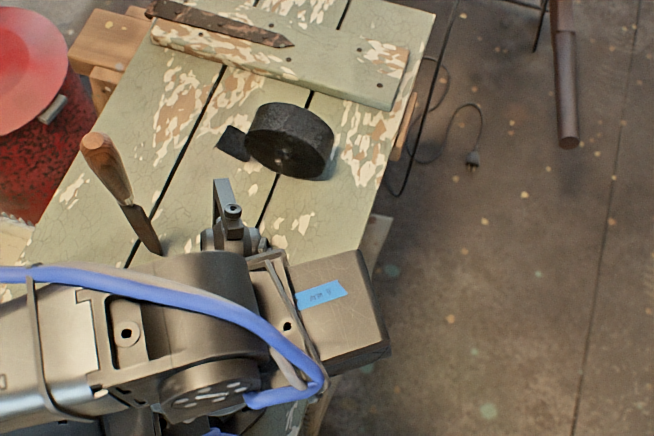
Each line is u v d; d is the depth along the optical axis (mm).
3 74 1167
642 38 1754
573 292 1435
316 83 805
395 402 1323
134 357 286
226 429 634
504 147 1592
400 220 1500
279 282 344
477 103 1647
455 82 1673
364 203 755
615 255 1476
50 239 726
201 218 742
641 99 1666
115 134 787
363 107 813
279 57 819
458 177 1553
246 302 302
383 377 1344
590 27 1765
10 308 291
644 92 1676
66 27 1718
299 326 339
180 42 826
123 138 785
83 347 280
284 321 341
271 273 344
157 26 836
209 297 282
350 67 815
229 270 303
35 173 1264
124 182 562
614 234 1499
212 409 328
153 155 776
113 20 888
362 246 1468
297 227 740
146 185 758
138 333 289
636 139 1613
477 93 1660
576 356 1373
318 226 741
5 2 1751
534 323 1402
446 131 1602
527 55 1717
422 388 1336
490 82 1676
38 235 728
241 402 333
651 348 1385
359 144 789
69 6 1750
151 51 842
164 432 504
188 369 281
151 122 796
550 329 1397
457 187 1541
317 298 360
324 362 352
